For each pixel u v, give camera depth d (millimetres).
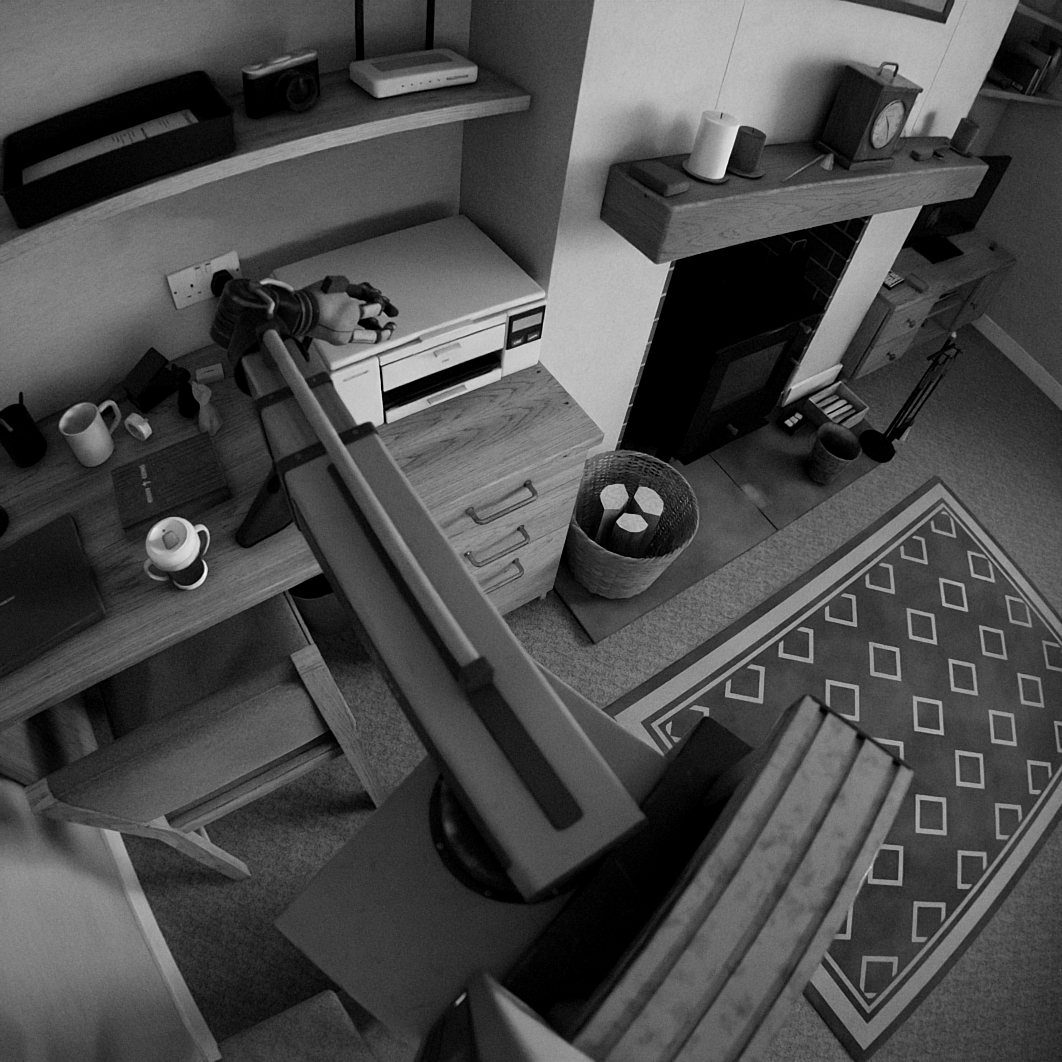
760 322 1774
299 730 955
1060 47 1876
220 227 1117
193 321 1237
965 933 1460
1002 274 2690
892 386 2656
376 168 1220
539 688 482
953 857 1584
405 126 914
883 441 2399
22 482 1062
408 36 1021
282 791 1526
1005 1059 1251
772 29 1000
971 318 2903
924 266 2410
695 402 1862
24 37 635
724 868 399
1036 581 2177
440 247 1254
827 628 1957
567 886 544
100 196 721
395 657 481
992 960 1419
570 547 1833
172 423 1177
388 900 520
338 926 501
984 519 2309
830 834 416
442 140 1251
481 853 506
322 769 1572
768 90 1129
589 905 529
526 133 1093
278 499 1056
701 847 439
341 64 998
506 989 481
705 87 1049
